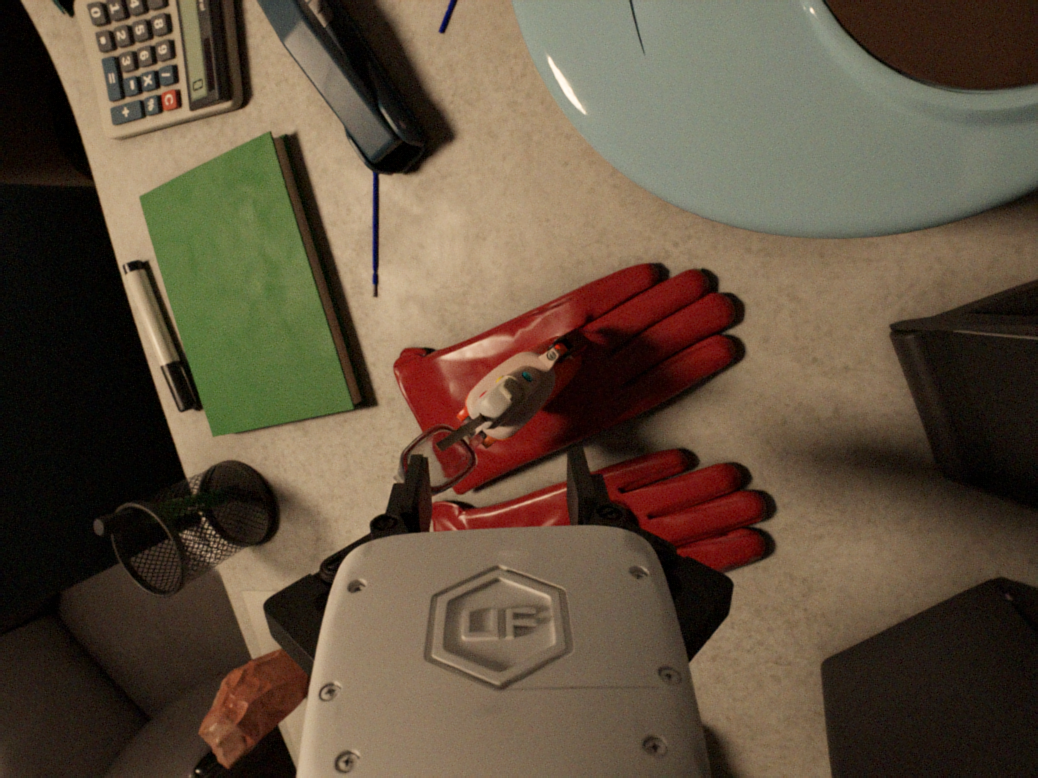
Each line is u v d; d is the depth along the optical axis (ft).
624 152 0.756
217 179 1.508
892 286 1.088
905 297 1.084
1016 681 0.919
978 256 1.026
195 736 2.558
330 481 1.665
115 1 1.511
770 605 1.297
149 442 2.194
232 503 1.639
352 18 1.350
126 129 1.609
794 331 1.165
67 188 1.938
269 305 1.533
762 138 0.684
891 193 0.657
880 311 1.104
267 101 1.477
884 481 1.162
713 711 1.399
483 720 0.447
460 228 1.366
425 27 1.295
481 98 1.285
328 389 1.525
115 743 3.638
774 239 1.143
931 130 0.621
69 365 1.925
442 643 0.513
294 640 0.609
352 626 0.539
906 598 1.191
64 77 1.709
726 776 1.424
